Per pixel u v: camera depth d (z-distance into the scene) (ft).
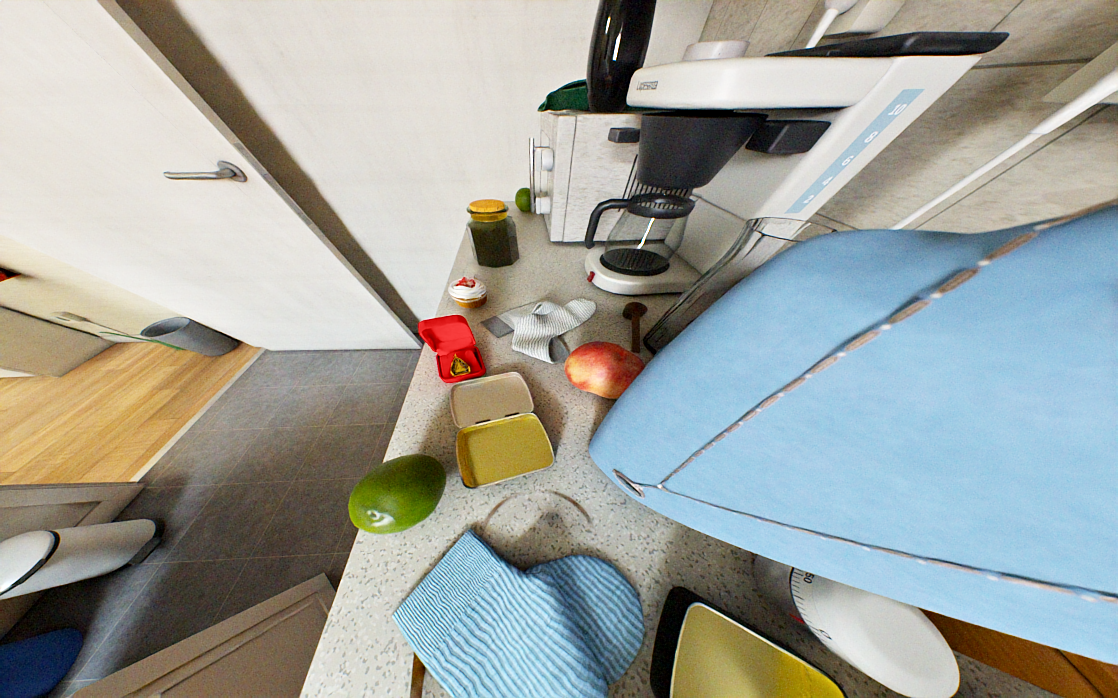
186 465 3.356
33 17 1.308
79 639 2.265
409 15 1.641
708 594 0.584
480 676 0.495
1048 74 0.629
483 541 0.648
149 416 3.877
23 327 4.130
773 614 0.561
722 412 0.238
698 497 0.340
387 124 2.142
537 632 0.503
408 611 0.555
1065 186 0.618
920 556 0.175
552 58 1.839
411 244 3.258
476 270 1.677
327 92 1.950
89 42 1.386
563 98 1.444
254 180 2.045
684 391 0.267
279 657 1.780
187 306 3.551
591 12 1.661
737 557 0.631
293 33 1.687
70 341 4.546
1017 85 0.669
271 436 3.636
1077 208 0.606
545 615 0.513
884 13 0.869
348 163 2.394
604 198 1.608
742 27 1.444
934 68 0.650
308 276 3.046
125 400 4.087
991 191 0.715
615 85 1.168
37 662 2.040
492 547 0.648
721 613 0.510
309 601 2.259
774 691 0.488
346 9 1.610
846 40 1.002
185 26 1.643
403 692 0.491
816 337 0.169
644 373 0.337
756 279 0.196
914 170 0.851
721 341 0.220
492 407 0.937
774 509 0.248
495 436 0.857
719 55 1.124
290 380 4.353
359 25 1.669
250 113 2.042
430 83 1.929
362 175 2.494
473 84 1.944
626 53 1.075
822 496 0.204
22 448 3.533
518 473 0.772
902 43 0.612
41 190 2.095
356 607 0.573
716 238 1.241
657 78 0.751
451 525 0.681
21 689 1.945
